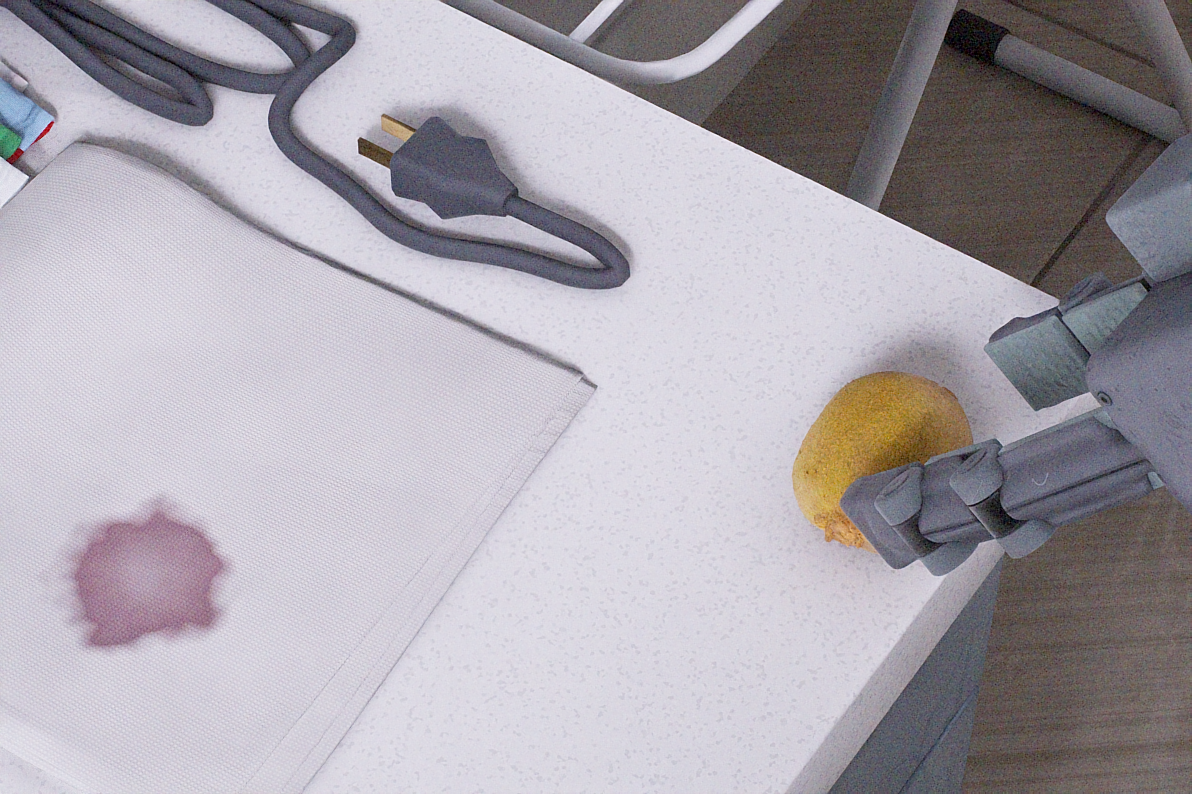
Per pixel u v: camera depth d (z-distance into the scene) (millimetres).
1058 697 2019
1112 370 740
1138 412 742
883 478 870
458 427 974
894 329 1007
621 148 1055
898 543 866
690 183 1045
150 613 930
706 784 901
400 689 920
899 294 1016
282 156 1051
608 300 1013
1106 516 2109
